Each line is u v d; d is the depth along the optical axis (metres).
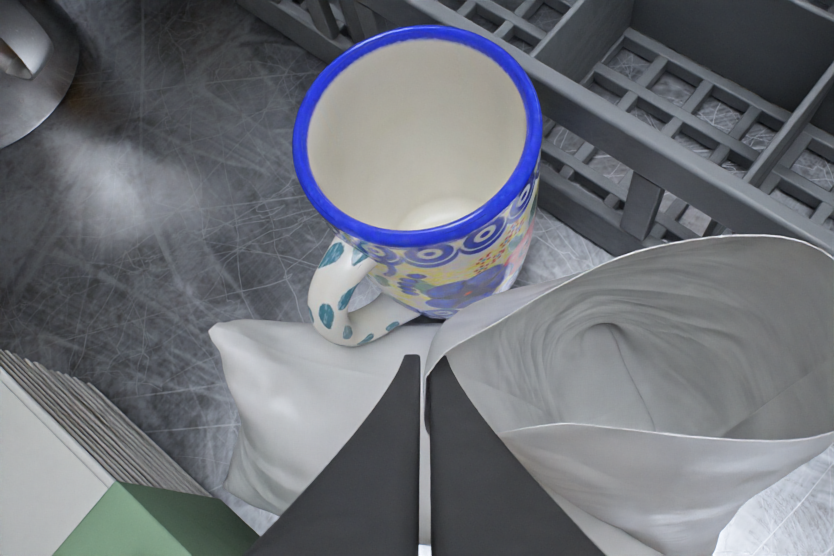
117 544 0.230
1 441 0.248
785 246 0.145
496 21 0.381
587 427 0.142
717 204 0.237
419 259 0.227
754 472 0.154
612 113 0.243
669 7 0.331
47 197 0.386
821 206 0.315
